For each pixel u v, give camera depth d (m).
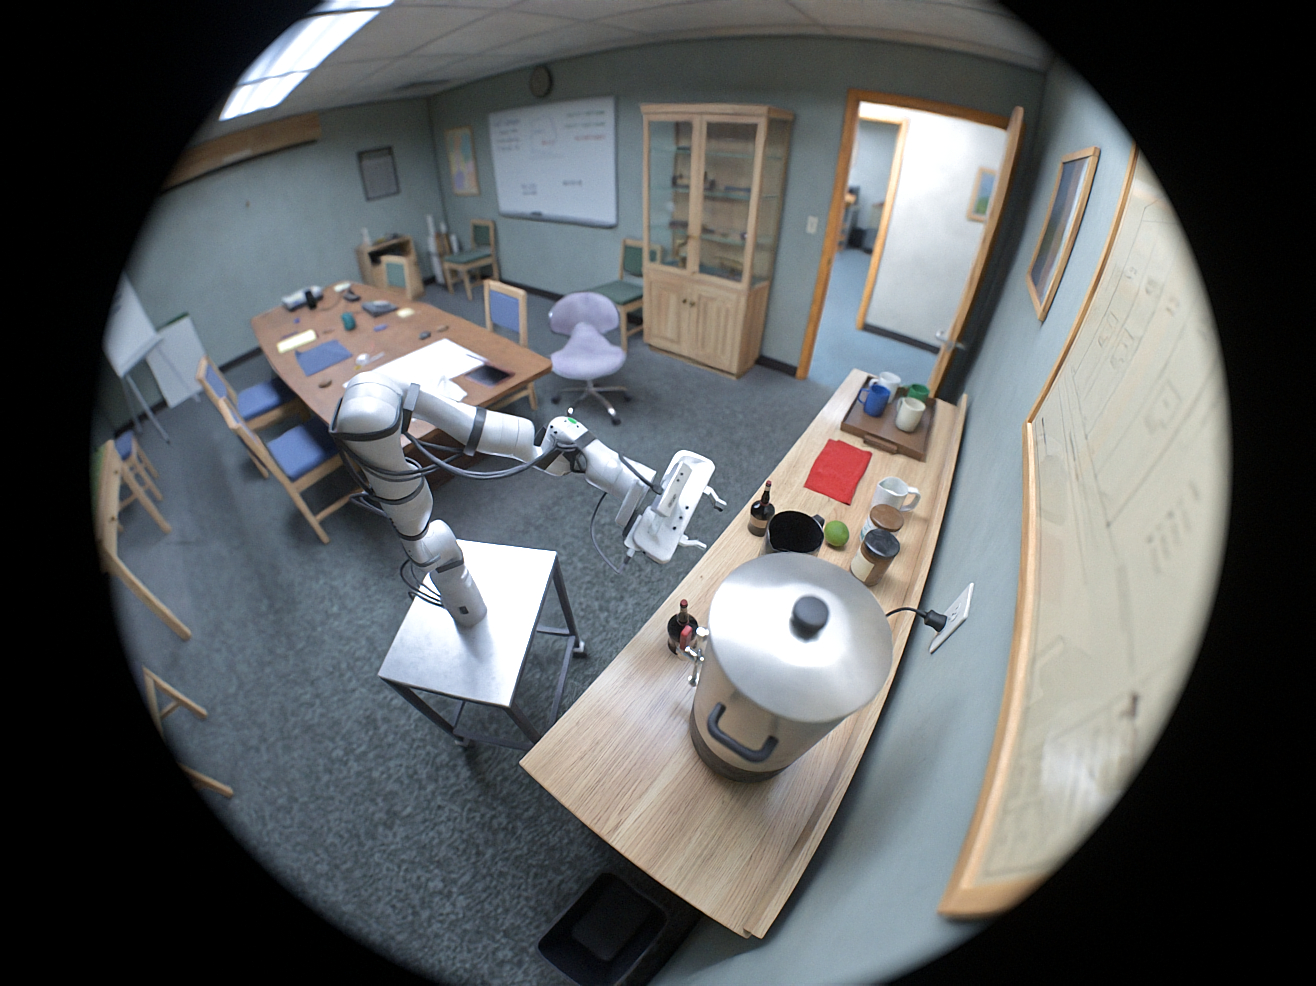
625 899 1.019
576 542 2.139
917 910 0.231
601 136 3.244
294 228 3.703
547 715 1.491
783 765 0.560
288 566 1.912
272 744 1.235
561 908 0.986
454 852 1.084
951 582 0.757
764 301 3.179
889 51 1.811
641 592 1.927
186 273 2.911
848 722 0.729
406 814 1.155
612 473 0.719
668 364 3.578
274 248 3.617
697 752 0.683
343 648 1.615
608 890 1.040
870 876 0.351
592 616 1.827
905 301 3.884
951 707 0.454
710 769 0.674
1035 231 1.168
